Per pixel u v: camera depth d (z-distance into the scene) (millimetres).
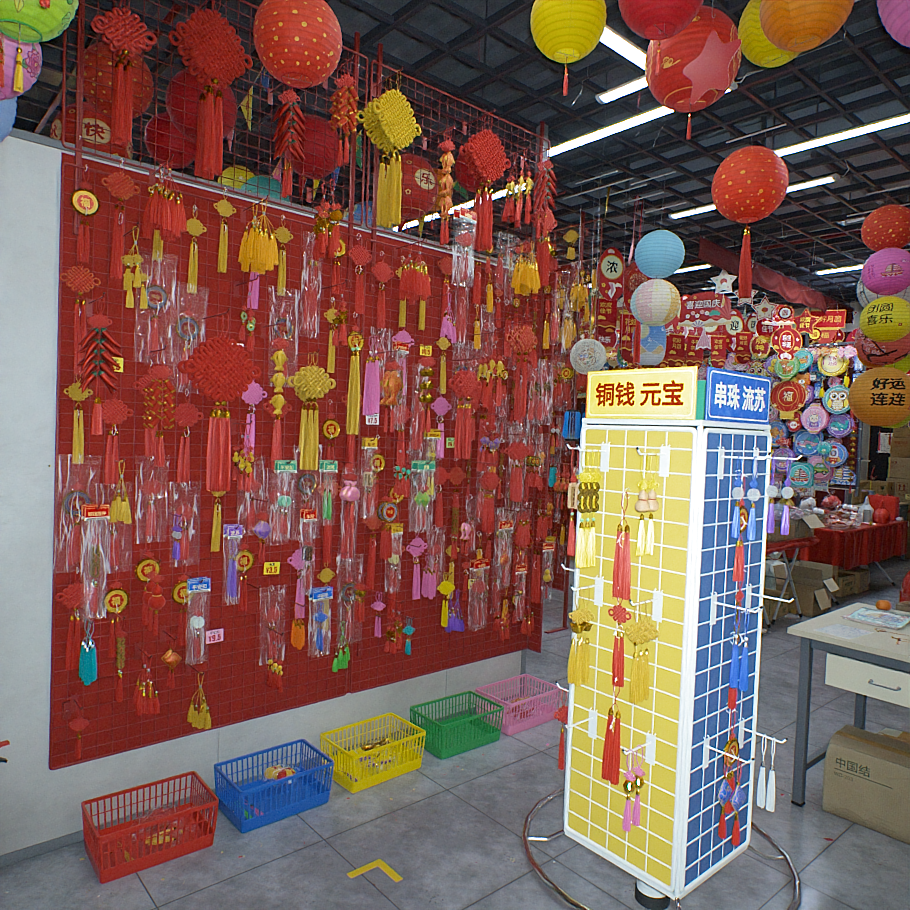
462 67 5308
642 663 1394
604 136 4047
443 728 3214
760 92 5535
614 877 2421
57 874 2322
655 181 4767
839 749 2874
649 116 3637
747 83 3397
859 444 7126
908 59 3145
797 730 2953
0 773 2333
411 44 4987
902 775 2706
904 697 2642
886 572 8577
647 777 1447
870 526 7025
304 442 2845
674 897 1398
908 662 2648
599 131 3859
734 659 1379
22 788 2378
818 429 7313
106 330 2287
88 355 2264
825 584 6357
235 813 2700
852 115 3695
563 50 2397
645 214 6328
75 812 2491
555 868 2458
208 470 2541
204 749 2793
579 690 1584
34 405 2345
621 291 6222
